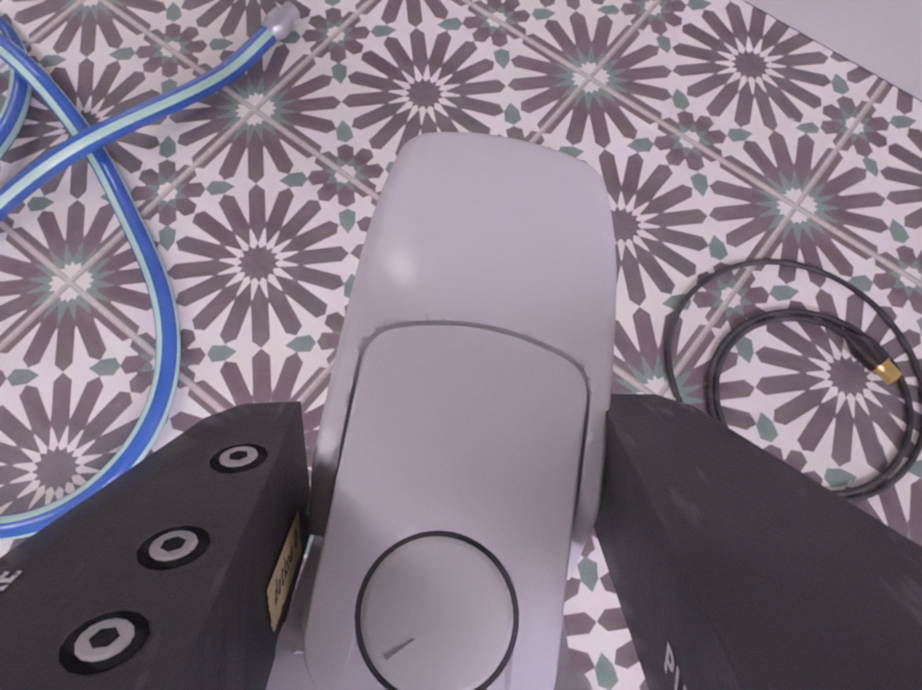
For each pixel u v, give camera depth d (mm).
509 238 123
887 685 63
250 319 444
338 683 98
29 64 477
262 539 95
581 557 398
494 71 509
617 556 109
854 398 429
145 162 482
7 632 71
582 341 117
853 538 83
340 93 502
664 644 86
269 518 98
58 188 475
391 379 111
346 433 109
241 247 461
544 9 528
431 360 112
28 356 435
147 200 472
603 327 119
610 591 392
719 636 68
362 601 101
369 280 119
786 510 88
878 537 83
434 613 101
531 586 104
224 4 528
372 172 480
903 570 77
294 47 515
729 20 525
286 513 109
